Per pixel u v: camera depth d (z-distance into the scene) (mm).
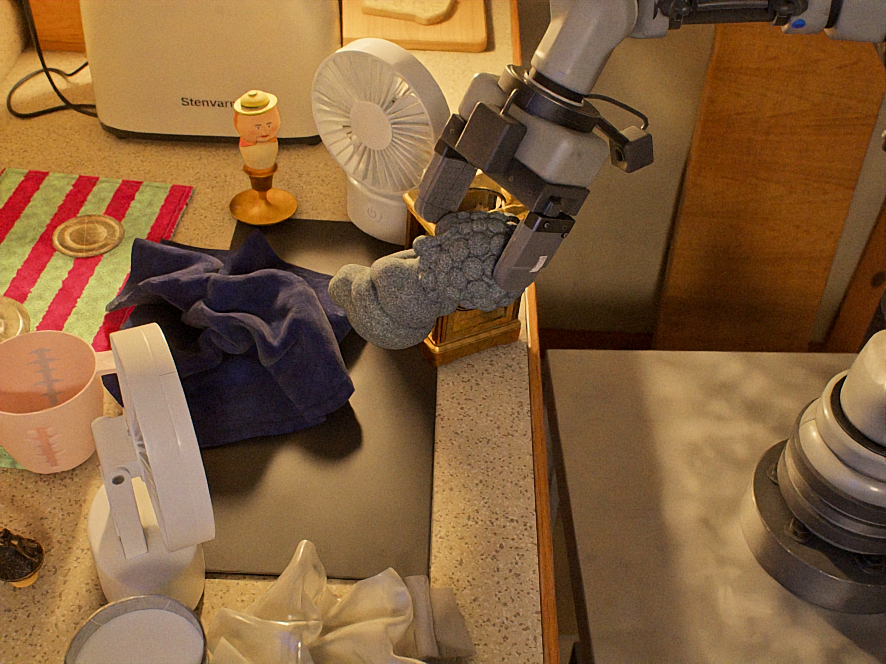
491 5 1416
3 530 685
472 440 834
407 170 936
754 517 955
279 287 870
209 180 1081
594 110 672
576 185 670
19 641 685
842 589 905
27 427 730
